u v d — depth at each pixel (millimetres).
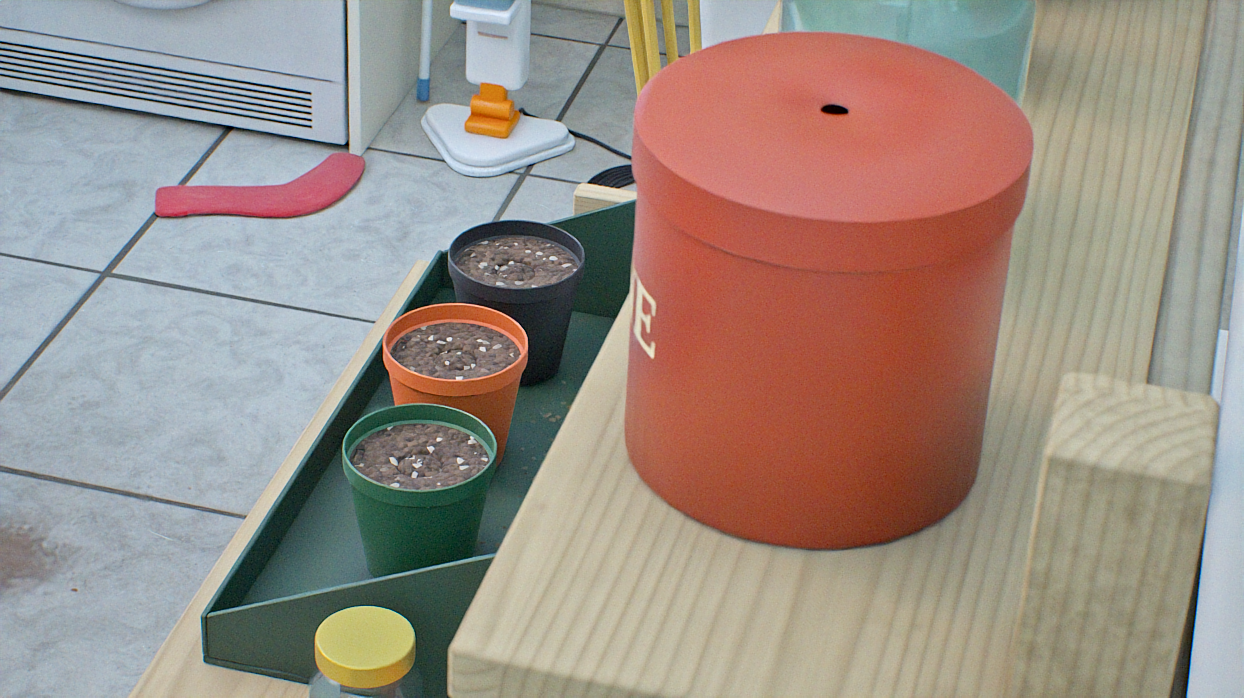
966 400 699
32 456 3099
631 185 3735
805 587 690
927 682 658
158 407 3198
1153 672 632
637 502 719
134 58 3783
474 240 1710
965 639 674
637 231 701
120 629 2828
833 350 668
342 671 1333
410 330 1615
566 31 4160
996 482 735
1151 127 928
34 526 2981
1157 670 631
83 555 2938
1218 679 1302
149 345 3318
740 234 655
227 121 3797
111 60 3794
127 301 3408
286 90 3741
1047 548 621
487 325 1623
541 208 3665
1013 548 709
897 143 672
